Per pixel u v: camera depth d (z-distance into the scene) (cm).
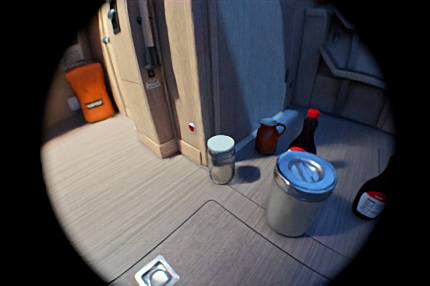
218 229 41.5
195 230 41.5
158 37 46.7
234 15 43.4
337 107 90.4
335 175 30.5
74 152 73.7
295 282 29.6
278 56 73.1
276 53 70.5
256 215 44.5
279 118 95.7
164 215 45.4
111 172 61.1
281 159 35.7
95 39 89.9
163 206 48.0
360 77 69.9
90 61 110.6
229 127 62.8
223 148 46.2
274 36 64.1
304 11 80.4
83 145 78.9
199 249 37.3
